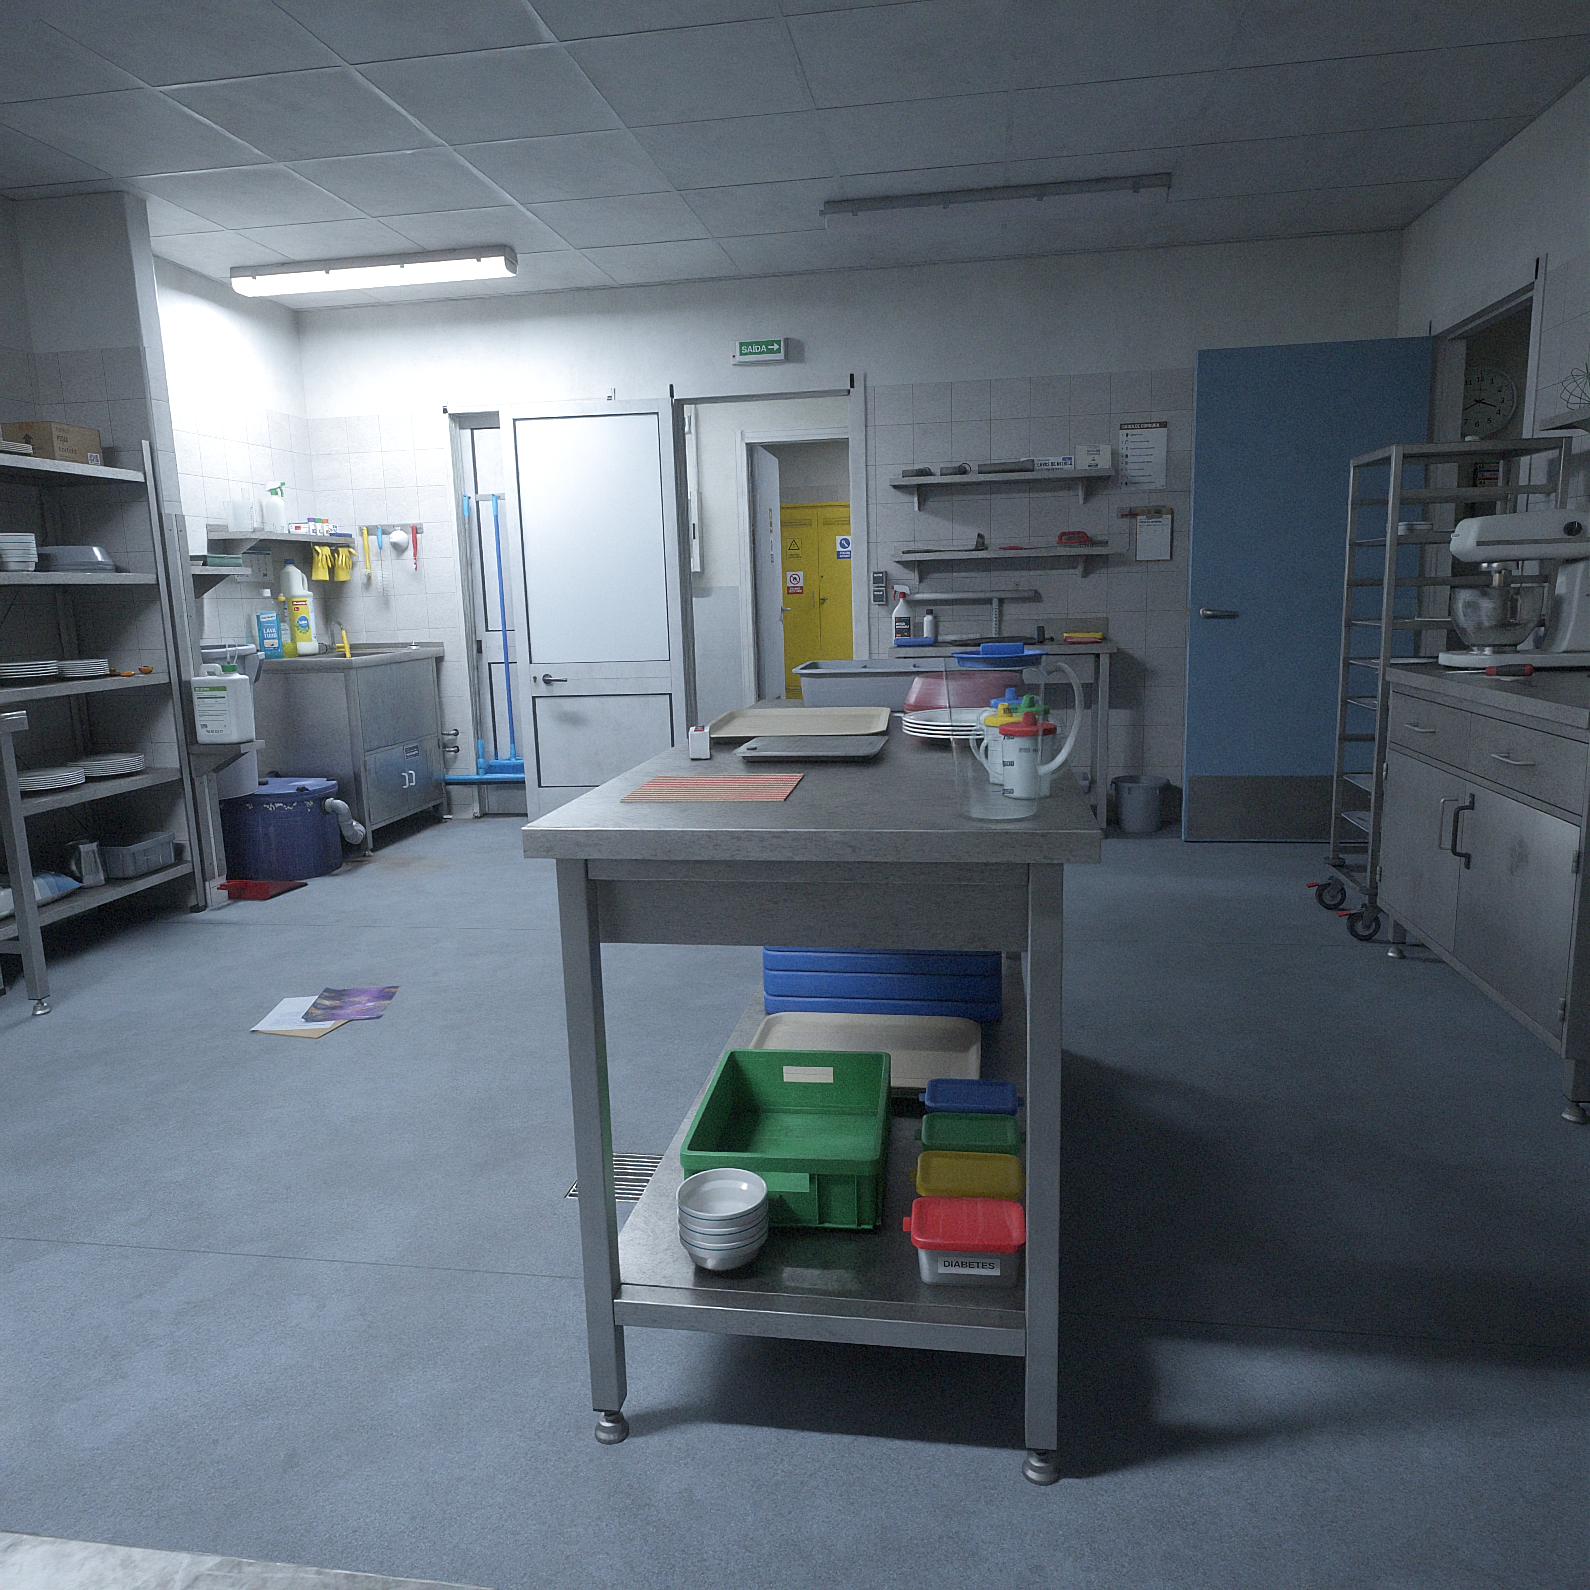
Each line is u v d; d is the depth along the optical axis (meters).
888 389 5.431
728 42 3.090
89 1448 1.625
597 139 3.724
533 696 5.851
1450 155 4.100
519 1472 1.557
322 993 3.437
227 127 3.544
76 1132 2.606
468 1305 1.927
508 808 6.226
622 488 5.638
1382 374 4.655
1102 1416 1.628
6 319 4.094
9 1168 2.448
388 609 6.023
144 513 4.254
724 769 1.844
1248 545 4.849
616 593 5.731
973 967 2.491
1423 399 4.647
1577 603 3.111
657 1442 1.604
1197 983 3.343
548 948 3.857
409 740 5.676
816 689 2.608
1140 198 4.213
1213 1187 2.228
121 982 3.639
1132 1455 1.554
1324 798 4.979
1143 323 5.205
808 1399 1.680
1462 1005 3.115
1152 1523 1.442
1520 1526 1.421
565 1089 2.756
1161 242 5.062
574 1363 1.774
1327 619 4.851
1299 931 3.799
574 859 1.460
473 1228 2.161
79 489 4.278
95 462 4.039
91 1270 2.062
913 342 5.376
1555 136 3.651
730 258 5.110
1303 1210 2.138
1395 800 3.385
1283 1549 1.398
